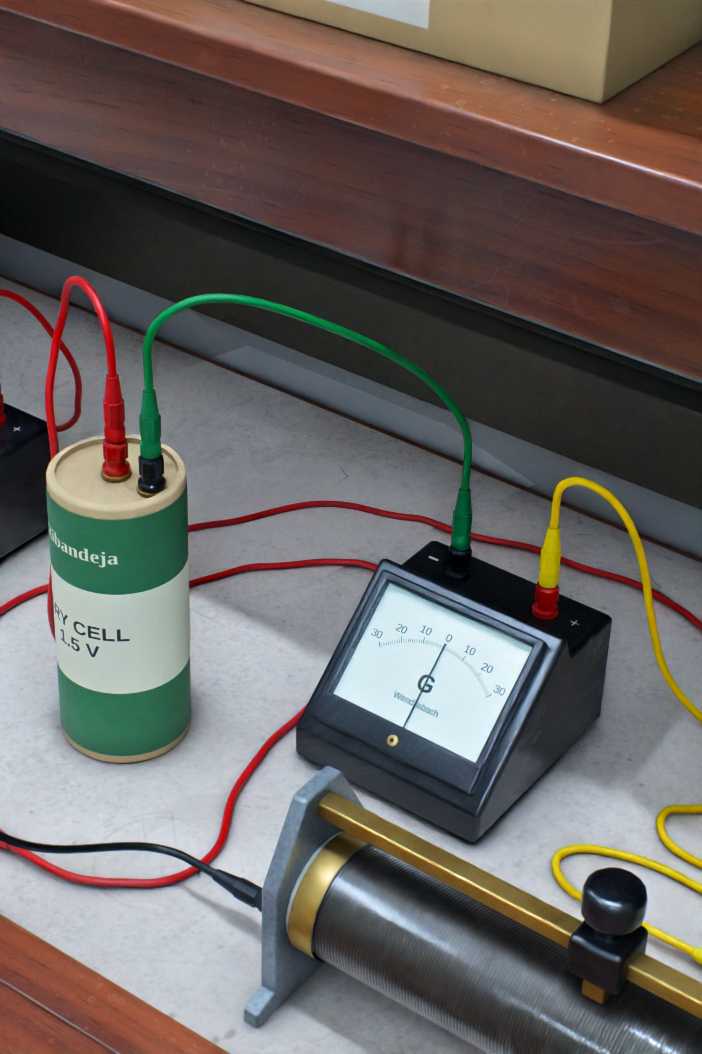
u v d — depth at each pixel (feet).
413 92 2.798
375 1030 2.911
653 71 2.889
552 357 3.924
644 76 2.867
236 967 3.001
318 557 3.864
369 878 2.808
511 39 2.817
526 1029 2.655
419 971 2.734
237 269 4.312
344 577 3.814
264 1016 2.909
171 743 3.384
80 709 3.318
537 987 2.665
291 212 3.225
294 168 3.180
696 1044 2.583
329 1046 2.884
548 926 2.635
